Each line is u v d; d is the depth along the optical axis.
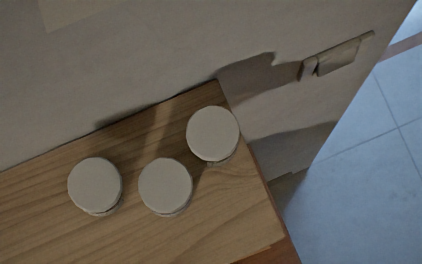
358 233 2.360
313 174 2.379
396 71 2.410
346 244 2.357
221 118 0.994
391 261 2.350
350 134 2.391
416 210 2.366
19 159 1.042
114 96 0.961
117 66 0.866
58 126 0.979
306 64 1.168
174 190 0.985
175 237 1.044
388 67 2.412
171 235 1.044
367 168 2.380
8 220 1.048
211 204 1.048
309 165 2.355
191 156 1.055
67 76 0.831
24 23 0.672
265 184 1.573
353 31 1.141
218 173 1.052
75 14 0.692
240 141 1.057
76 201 0.984
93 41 0.772
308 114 1.593
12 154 1.008
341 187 2.374
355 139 2.389
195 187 1.051
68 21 0.699
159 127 1.059
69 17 0.693
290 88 1.312
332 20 1.045
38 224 1.047
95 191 0.986
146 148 1.056
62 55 0.772
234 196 1.049
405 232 2.359
